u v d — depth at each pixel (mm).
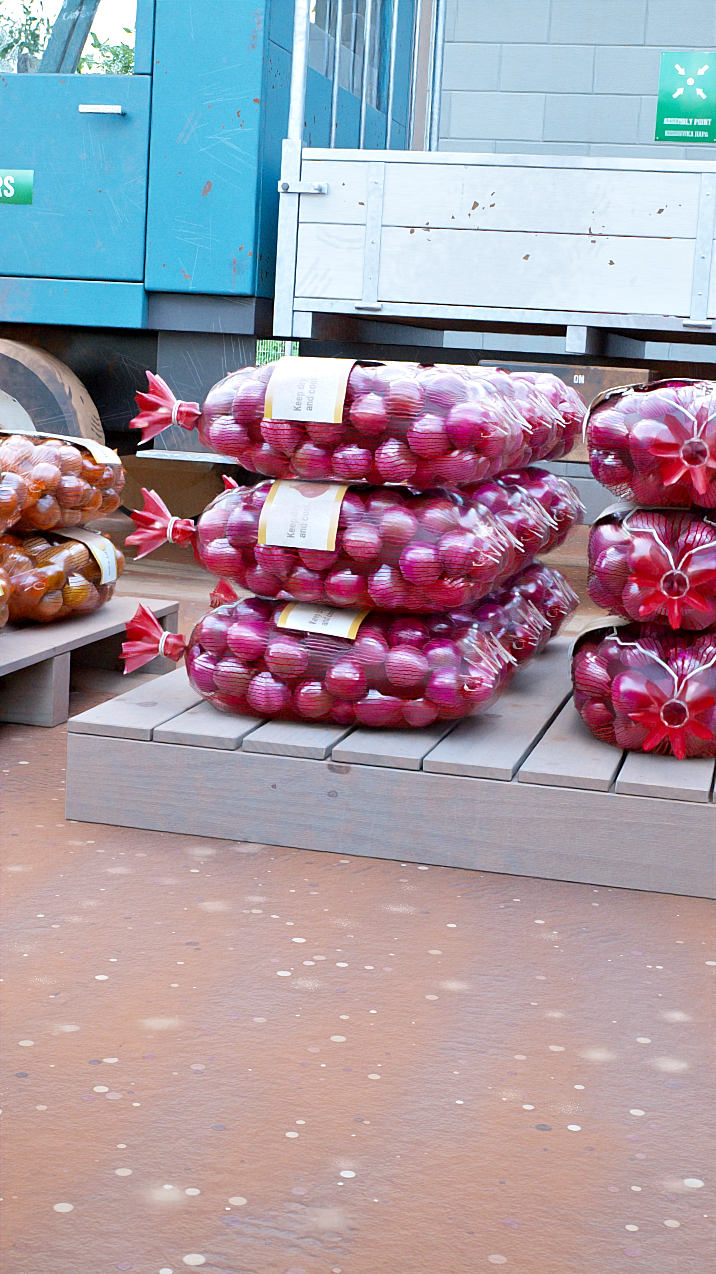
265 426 2404
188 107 4611
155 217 4672
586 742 2498
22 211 4761
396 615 2568
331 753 2423
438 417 2343
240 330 4711
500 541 2434
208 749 2408
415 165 4474
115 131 4669
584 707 2496
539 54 7415
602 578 2401
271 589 2485
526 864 2323
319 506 2398
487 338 7631
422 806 2346
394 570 2398
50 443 3258
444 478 2492
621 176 4357
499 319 4475
